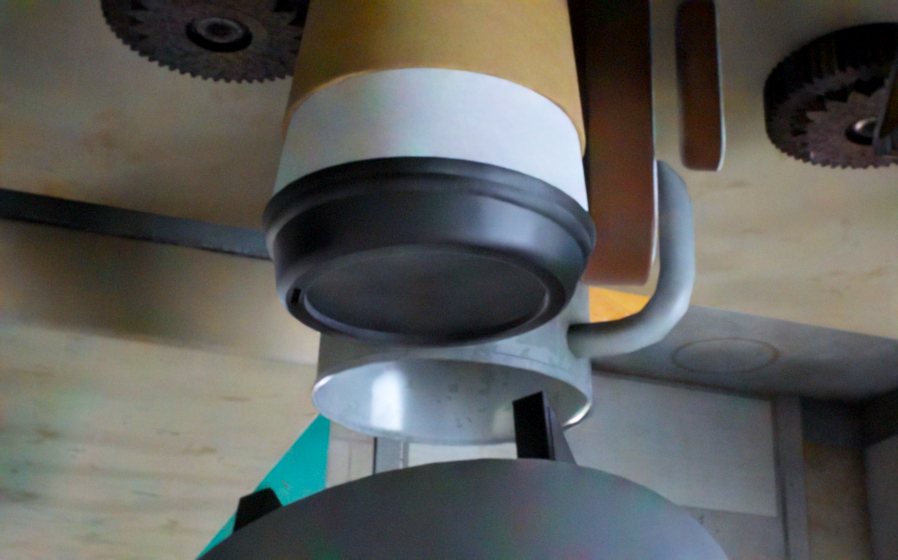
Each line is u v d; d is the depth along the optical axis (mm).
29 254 491
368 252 244
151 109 420
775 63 383
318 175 248
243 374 524
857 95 360
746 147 428
